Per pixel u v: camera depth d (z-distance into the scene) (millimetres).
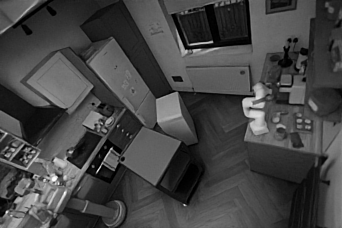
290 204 1903
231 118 2938
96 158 2565
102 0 2738
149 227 2427
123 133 2996
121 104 2824
